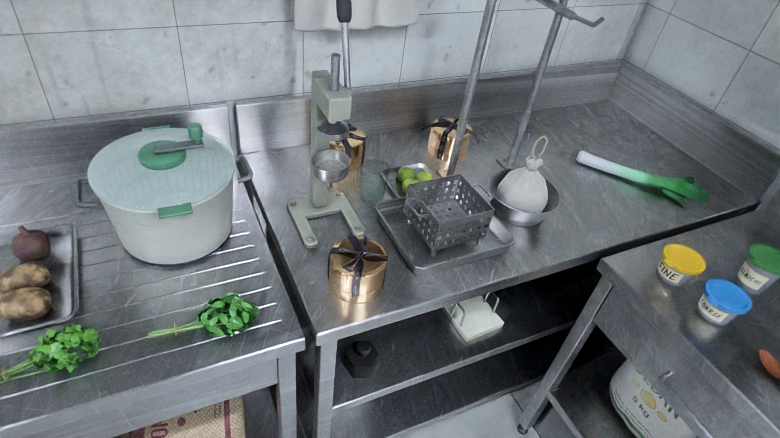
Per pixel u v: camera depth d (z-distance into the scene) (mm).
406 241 1210
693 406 1111
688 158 1668
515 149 1459
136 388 861
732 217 1498
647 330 1183
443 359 1387
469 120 1698
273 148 1440
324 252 1155
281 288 1060
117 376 873
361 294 1033
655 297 1163
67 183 1235
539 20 1589
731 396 1007
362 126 1524
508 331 1484
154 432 1333
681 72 1678
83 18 1068
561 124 1749
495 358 1768
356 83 1454
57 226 1094
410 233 1233
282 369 1036
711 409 1072
